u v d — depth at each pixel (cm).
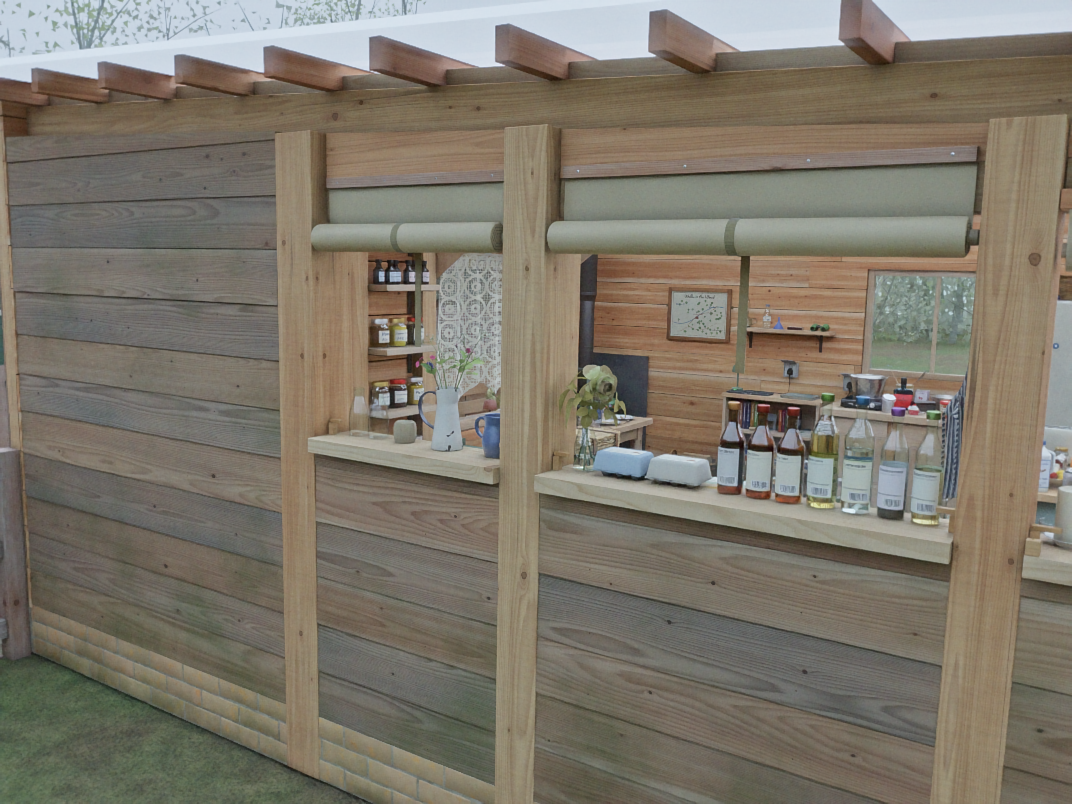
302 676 333.6
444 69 285.8
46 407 408.8
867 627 220.3
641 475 258.2
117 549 390.4
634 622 255.8
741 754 241.8
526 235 260.8
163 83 353.0
